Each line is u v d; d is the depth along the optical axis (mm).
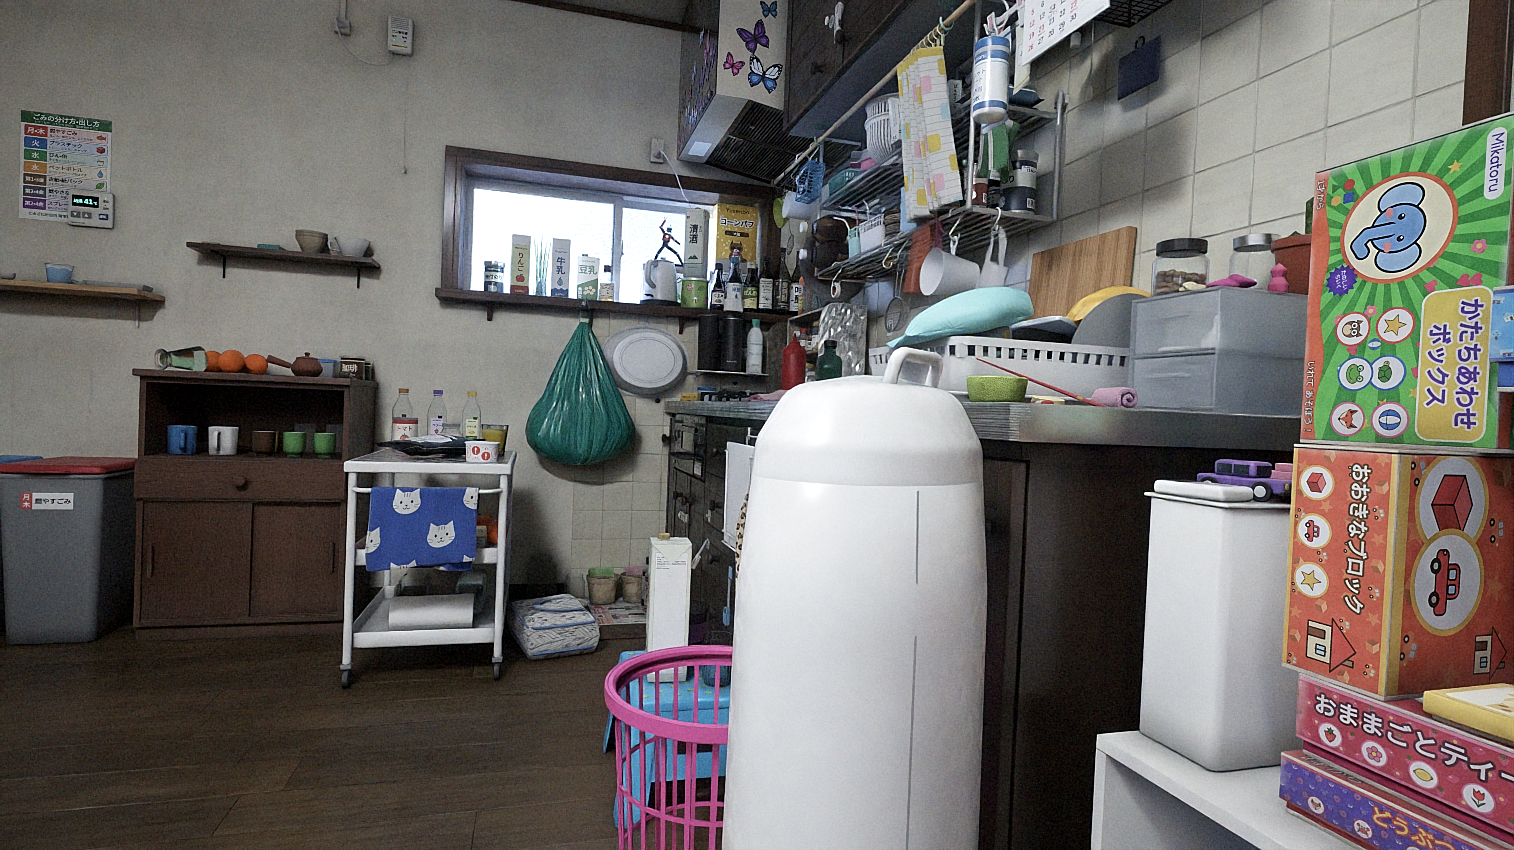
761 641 697
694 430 2682
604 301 3063
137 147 2692
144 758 1645
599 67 3122
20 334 2615
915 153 1776
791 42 2479
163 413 2479
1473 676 669
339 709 1943
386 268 2925
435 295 2889
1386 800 621
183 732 1777
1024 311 1131
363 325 2909
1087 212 1642
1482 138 667
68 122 2633
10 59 2584
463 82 2981
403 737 1800
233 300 2787
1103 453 939
